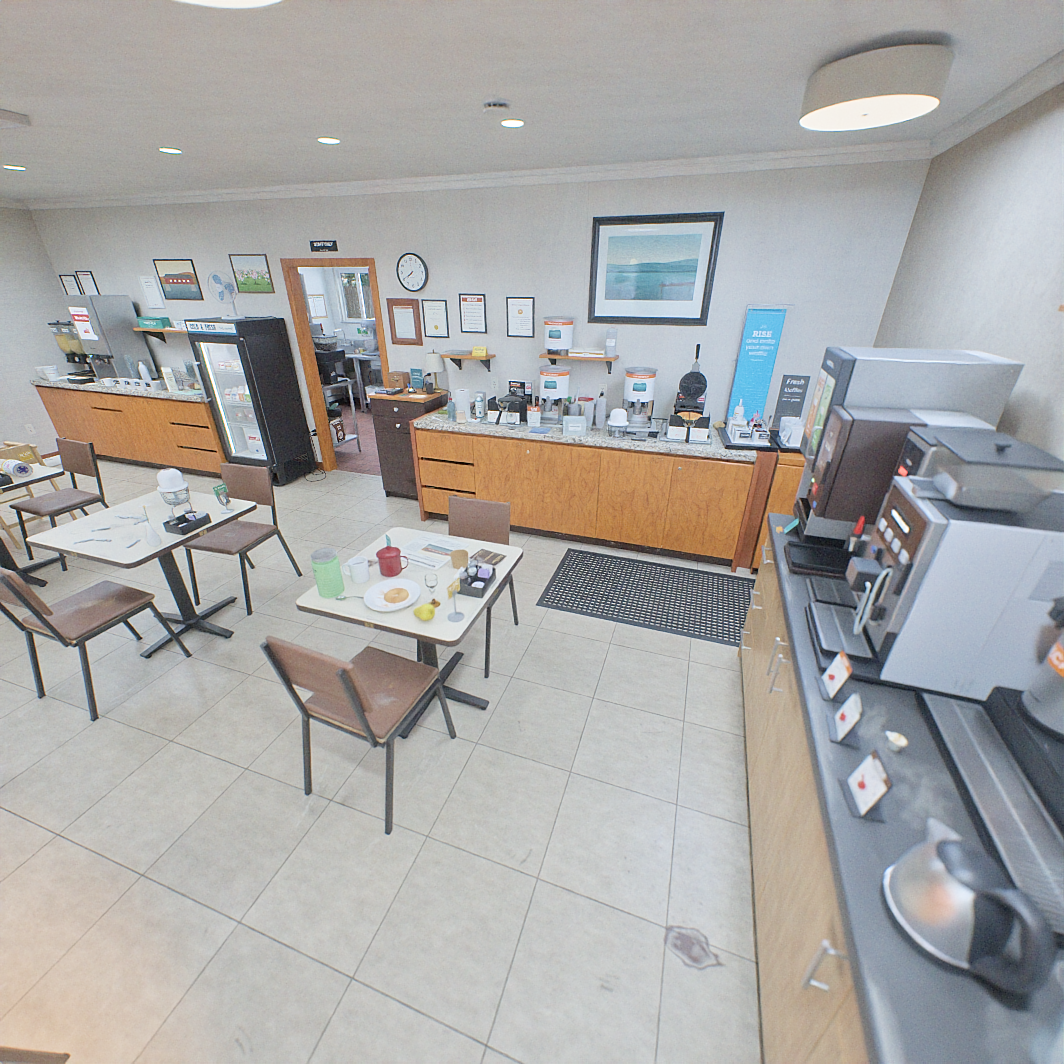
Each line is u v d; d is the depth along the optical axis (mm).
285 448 5088
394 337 4543
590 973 1543
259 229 4550
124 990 1514
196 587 3241
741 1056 1385
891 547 1363
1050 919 866
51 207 5201
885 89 1696
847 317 3392
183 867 1821
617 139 2826
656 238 3545
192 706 2500
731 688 2610
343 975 1540
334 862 1833
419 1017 1453
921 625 1279
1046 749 1095
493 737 2328
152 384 4988
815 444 1951
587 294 3868
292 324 4879
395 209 4069
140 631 3032
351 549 3951
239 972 1549
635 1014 1460
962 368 1661
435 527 4304
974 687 1305
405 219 4077
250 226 4566
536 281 3950
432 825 1955
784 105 2294
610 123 2539
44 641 2951
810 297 3411
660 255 3582
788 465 3210
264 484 3232
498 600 3322
